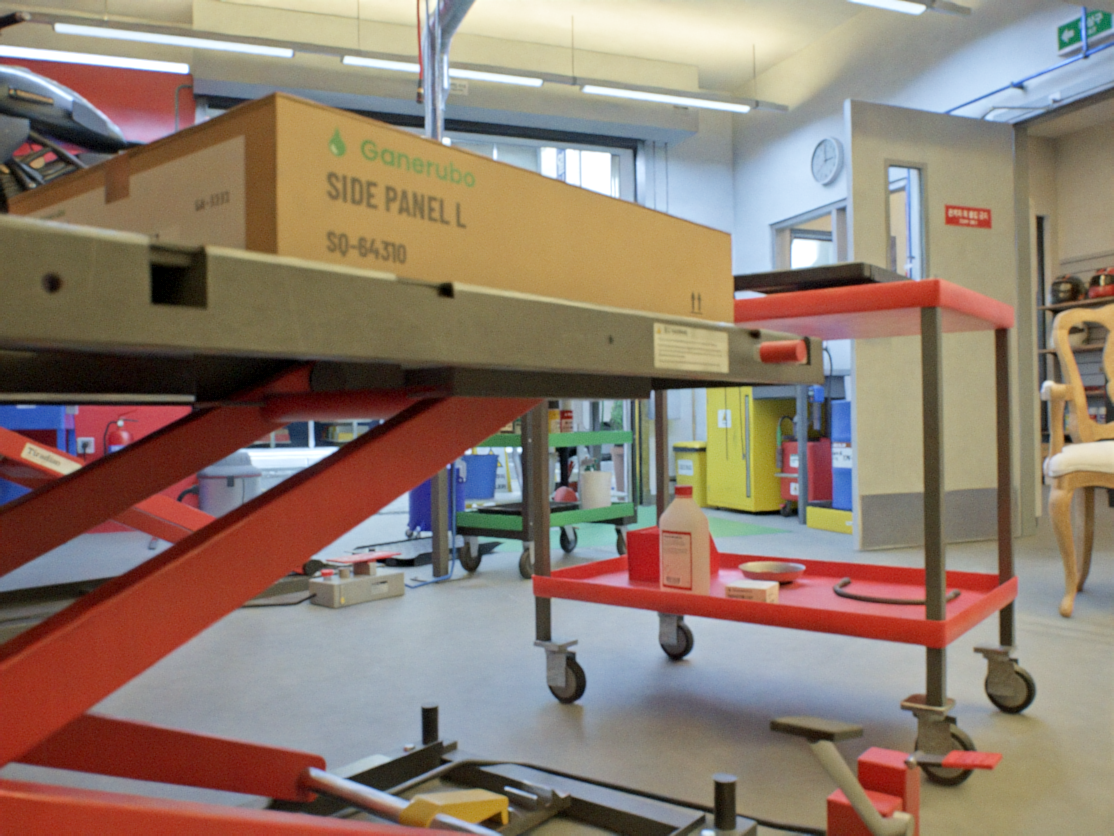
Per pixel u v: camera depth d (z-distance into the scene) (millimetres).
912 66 5262
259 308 602
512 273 951
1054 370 8252
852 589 2022
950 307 1560
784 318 1679
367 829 790
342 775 1485
